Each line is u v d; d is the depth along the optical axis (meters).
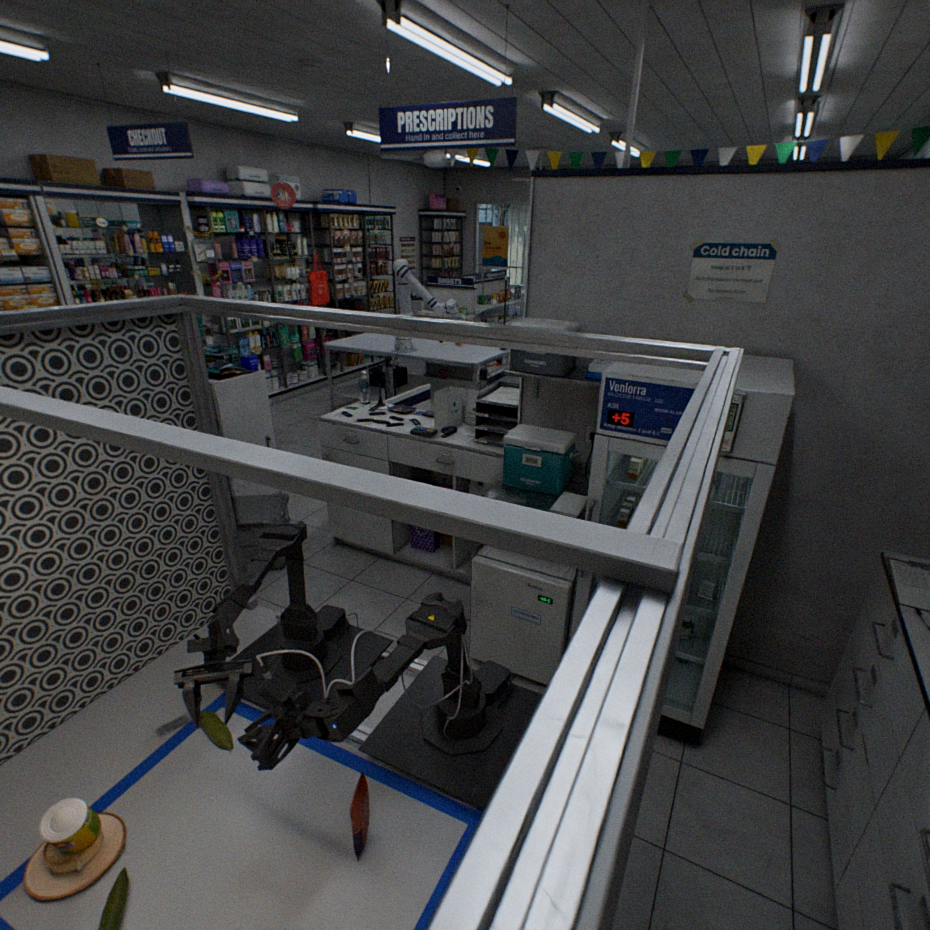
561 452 2.489
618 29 2.797
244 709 1.539
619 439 1.996
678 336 2.365
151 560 1.626
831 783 2.046
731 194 2.094
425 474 3.712
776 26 2.739
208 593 1.844
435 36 2.753
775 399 1.719
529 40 2.980
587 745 0.224
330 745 1.439
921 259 1.925
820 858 1.987
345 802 1.298
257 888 1.129
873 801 1.628
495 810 0.197
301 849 1.199
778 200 2.038
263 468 0.428
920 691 1.485
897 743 1.554
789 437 2.319
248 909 1.095
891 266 1.967
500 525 0.353
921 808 1.337
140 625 1.638
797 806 2.161
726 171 2.065
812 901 1.861
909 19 2.645
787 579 2.547
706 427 0.588
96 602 1.502
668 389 1.852
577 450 2.716
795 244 2.064
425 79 3.811
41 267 4.465
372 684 0.999
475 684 1.359
